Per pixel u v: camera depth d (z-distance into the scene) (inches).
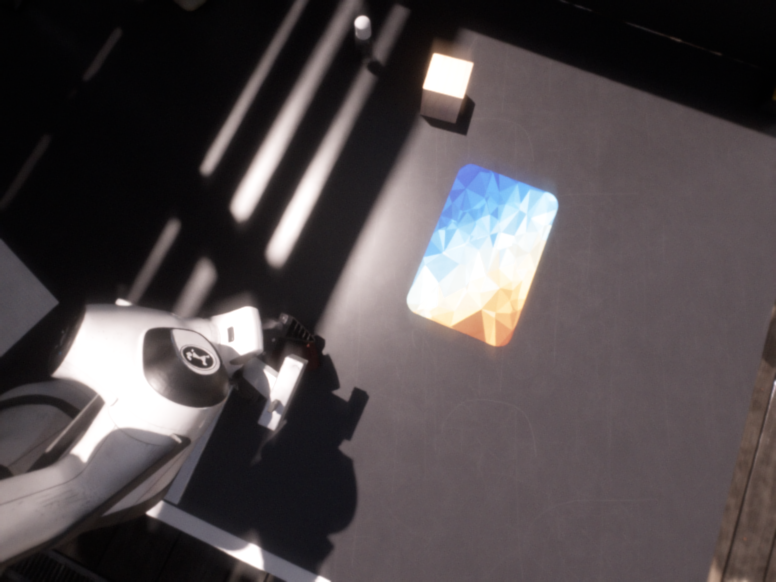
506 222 27.08
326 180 27.80
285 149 28.25
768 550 51.22
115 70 29.53
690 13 27.51
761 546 51.31
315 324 25.96
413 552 23.46
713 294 26.13
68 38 30.06
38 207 27.59
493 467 24.28
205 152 28.26
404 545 23.53
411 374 25.33
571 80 29.09
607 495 23.94
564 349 25.55
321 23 30.13
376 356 25.56
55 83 29.36
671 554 23.33
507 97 28.87
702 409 24.81
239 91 29.13
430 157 28.06
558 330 25.77
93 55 29.77
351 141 28.33
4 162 28.23
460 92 25.48
